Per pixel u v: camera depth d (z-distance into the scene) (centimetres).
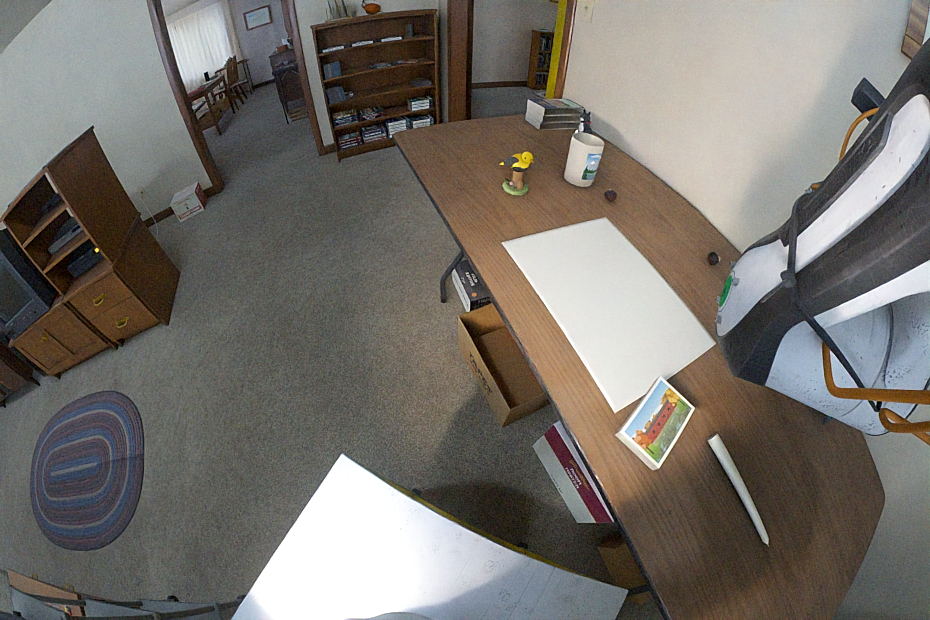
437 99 222.7
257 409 115.0
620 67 83.0
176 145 168.1
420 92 232.4
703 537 31.3
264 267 163.2
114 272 95.5
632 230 70.4
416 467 106.0
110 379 112.9
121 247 100.2
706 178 73.3
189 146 175.7
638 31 68.1
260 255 169.3
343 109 218.3
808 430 38.3
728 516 32.5
